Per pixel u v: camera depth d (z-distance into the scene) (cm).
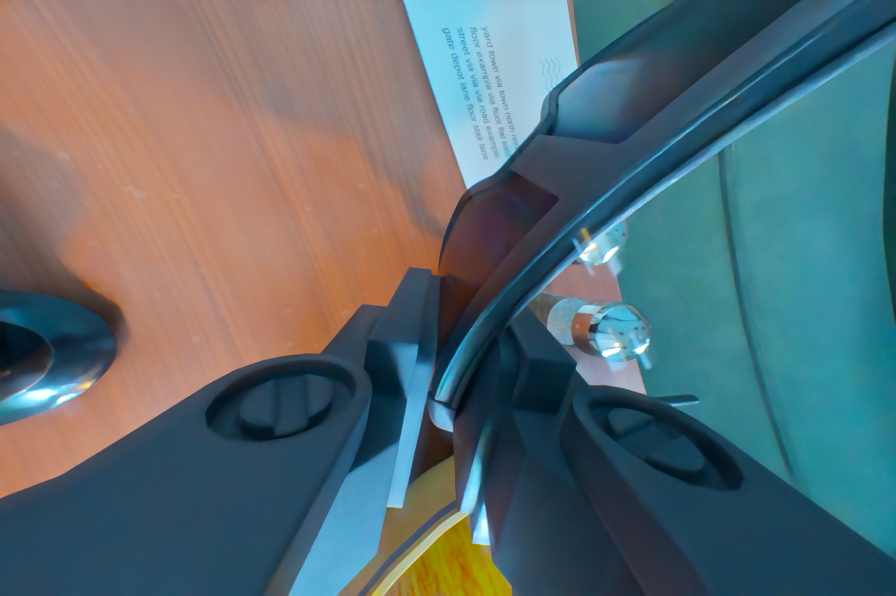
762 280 24.3
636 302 31.2
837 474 26.5
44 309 12.1
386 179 17.0
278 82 15.1
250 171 14.8
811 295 24.4
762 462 28.0
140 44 13.5
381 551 11.8
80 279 13.1
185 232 14.0
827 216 24.2
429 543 10.8
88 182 13.0
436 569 13.6
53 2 12.9
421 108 17.6
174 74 13.8
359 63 16.4
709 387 28.4
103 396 13.5
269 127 15.0
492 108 19.0
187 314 14.2
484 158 19.0
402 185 17.4
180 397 14.3
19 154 12.5
